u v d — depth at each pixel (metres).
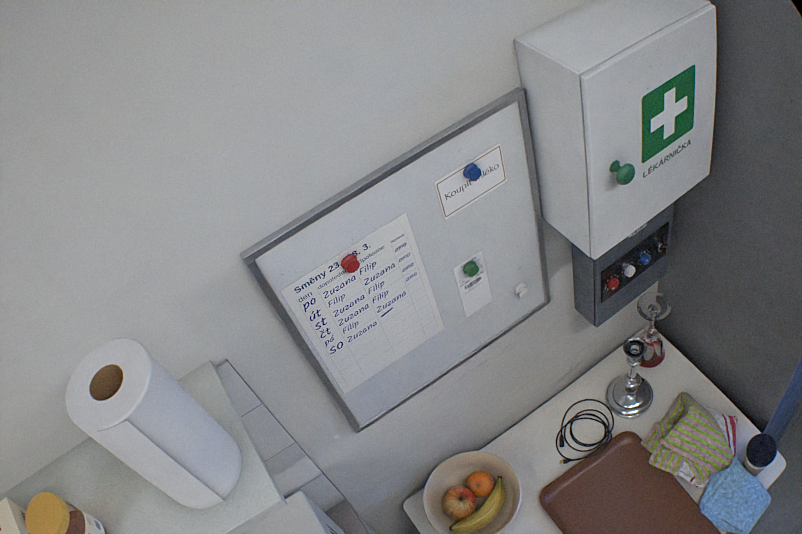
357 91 0.797
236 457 0.807
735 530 1.212
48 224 0.689
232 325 0.928
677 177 1.023
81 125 0.643
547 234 1.177
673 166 0.996
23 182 0.643
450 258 1.063
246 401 1.032
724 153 1.059
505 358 1.368
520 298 1.239
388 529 1.613
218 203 0.795
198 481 0.737
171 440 0.684
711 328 1.411
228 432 0.855
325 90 0.774
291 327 0.969
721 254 1.232
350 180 0.877
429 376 1.242
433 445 1.444
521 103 0.927
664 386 1.501
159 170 0.726
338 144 0.832
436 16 0.783
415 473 1.486
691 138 0.977
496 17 0.828
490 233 1.076
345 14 0.723
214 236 0.821
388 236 0.960
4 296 0.708
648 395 1.484
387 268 1.001
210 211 0.796
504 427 1.574
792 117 0.836
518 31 0.860
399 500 1.535
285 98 0.753
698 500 1.297
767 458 1.192
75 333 0.796
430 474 1.529
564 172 0.961
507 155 0.984
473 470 1.486
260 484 0.793
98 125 0.654
